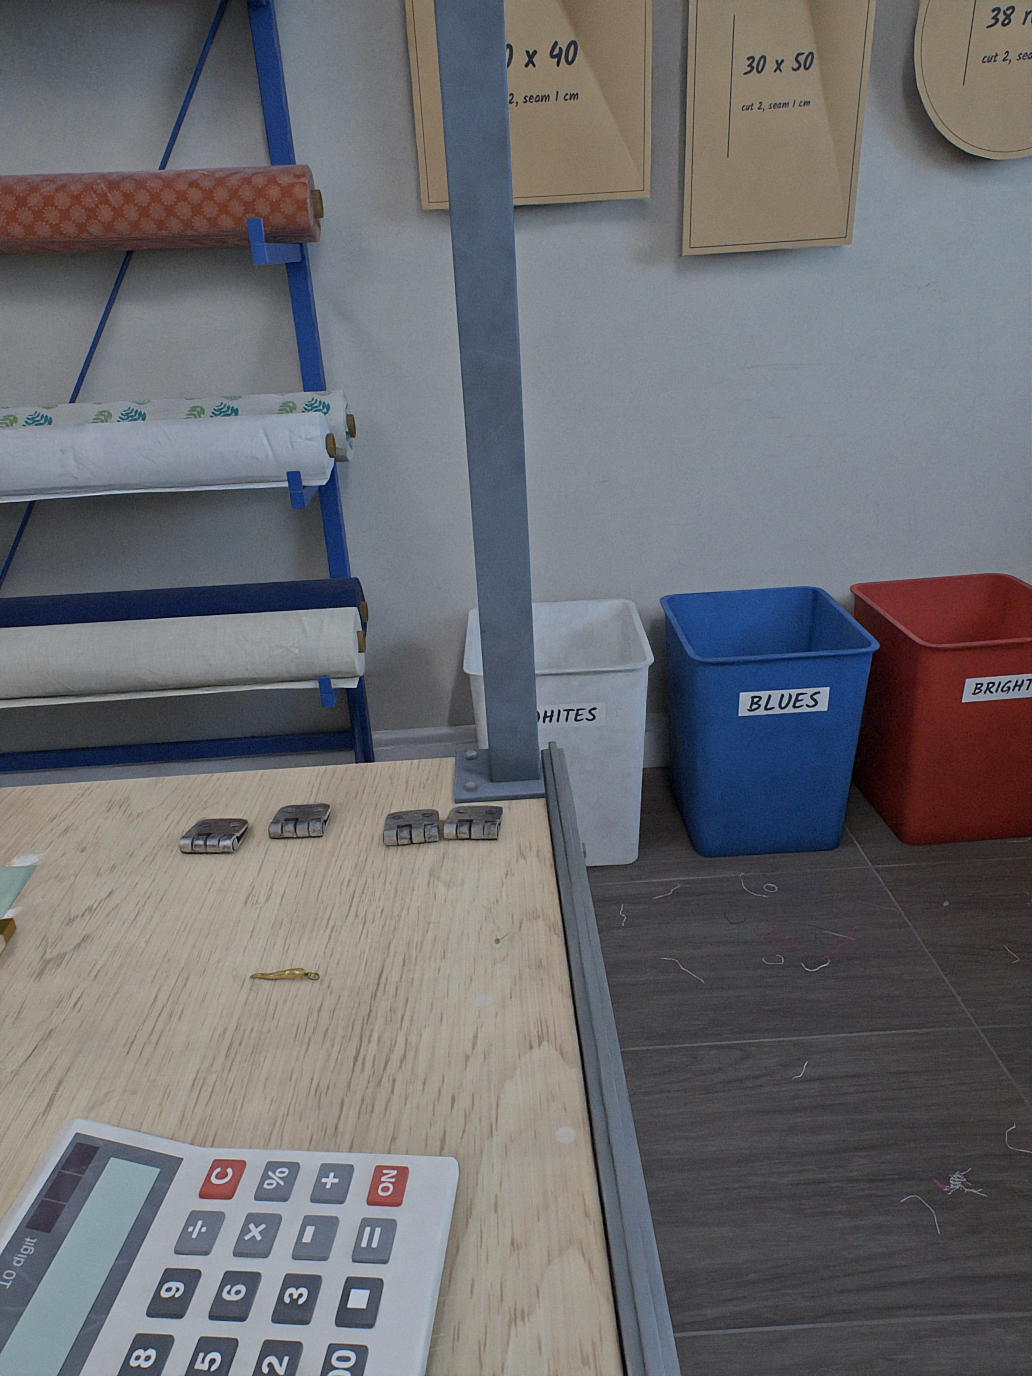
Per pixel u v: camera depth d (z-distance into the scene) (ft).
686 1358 3.697
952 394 6.690
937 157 6.091
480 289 1.526
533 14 5.500
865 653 5.921
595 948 1.453
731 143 5.802
